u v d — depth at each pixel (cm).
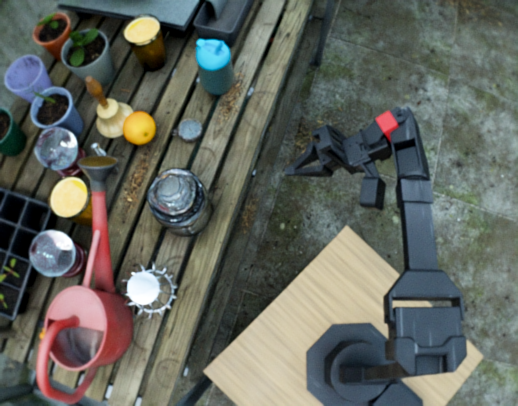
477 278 153.1
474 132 170.4
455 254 155.7
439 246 156.5
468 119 172.1
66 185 66.4
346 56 179.1
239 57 85.9
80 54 73.0
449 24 187.0
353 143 63.5
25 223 71.7
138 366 68.8
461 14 189.4
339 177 163.4
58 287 72.2
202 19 84.5
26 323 70.1
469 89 176.5
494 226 159.0
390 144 64.0
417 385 84.7
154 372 68.6
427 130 169.7
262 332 87.7
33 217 73.6
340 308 89.3
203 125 81.9
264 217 158.5
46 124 71.8
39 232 69.7
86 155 76.6
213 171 78.8
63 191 66.1
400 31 184.3
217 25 87.8
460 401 140.1
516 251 156.2
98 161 58.5
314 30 147.8
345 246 93.0
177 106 82.5
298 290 90.2
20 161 78.9
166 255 74.3
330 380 78.3
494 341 146.3
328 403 82.8
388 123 59.3
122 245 74.6
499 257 155.5
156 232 75.4
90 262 61.5
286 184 162.2
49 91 73.0
